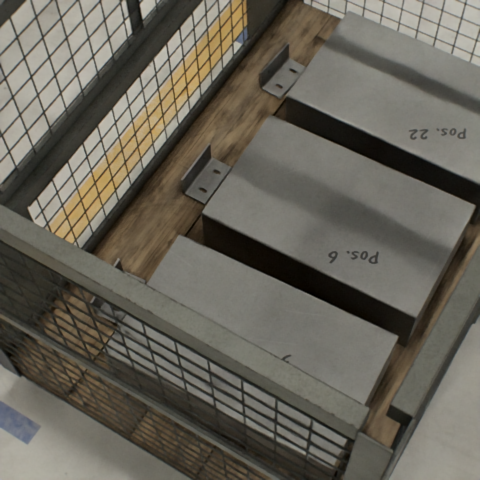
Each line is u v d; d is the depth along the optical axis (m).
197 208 2.138
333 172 1.987
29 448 2.009
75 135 1.734
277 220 1.932
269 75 2.296
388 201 1.948
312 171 1.989
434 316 1.992
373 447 1.029
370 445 1.029
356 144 2.097
